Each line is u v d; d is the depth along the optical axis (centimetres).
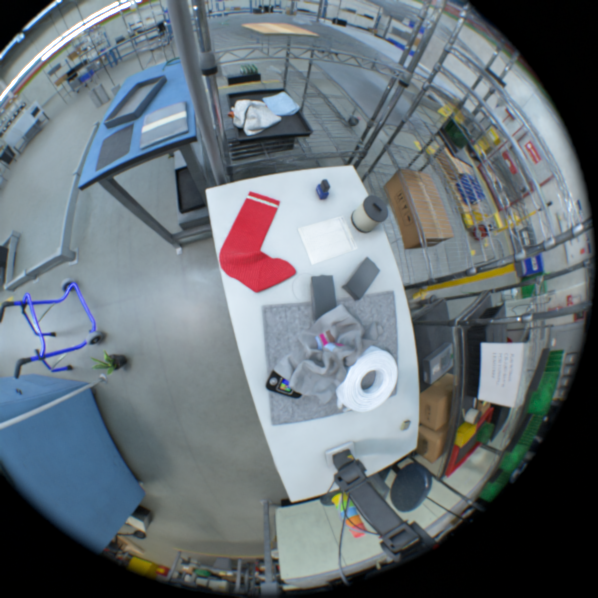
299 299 47.4
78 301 116.7
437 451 45.5
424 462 56.5
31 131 187.4
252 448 95.1
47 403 46.4
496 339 36.7
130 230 130.9
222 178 56.2
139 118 49.4
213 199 53.6
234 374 109.0
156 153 46.8
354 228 52.0
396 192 93.3
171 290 120.8
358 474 23.0
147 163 146.6
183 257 126.0
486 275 59.4
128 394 101.7
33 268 104.2
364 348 37.5
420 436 64.4
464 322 47.1
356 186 55.5
